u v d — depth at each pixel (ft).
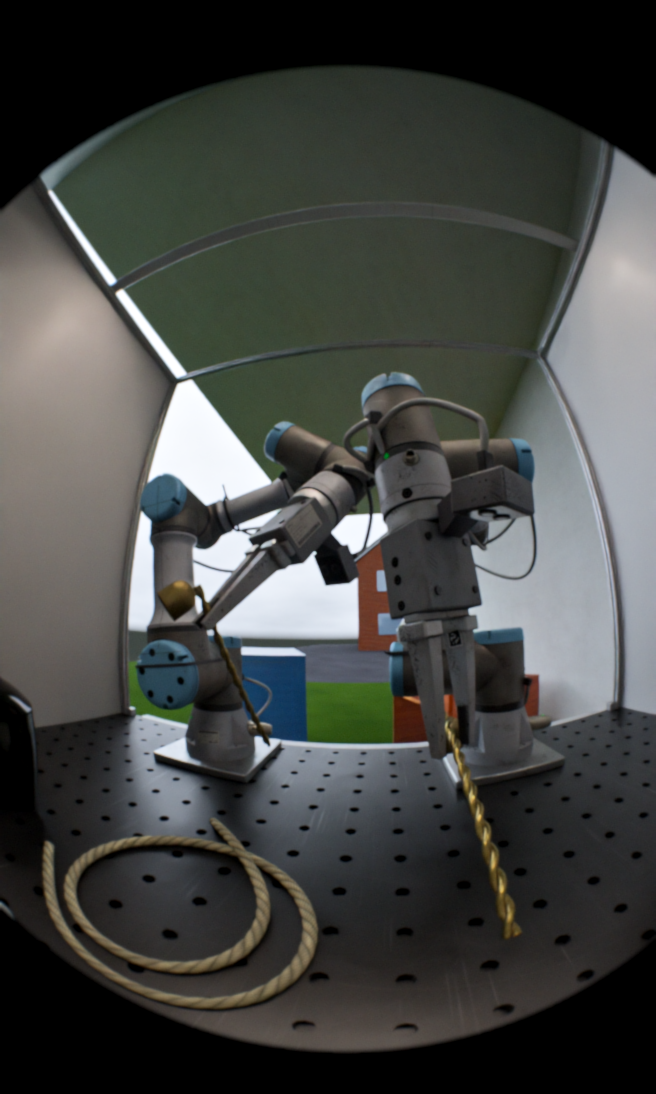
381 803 1.009
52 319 0.908
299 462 1.309
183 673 1.032
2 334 0.546
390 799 1.038
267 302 3.605
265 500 1.635
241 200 1.761
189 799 0.901
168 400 2.500
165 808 0.781
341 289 3.466
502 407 5.987
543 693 4.845
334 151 1.150
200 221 1.926
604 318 1.177
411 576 0.671
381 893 0.470
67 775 0.709
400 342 2.337
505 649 1.309
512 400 5.584
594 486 1.843
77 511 1.592
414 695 1.434
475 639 1.432
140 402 2.159
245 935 0.273
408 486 0.714
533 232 1.000
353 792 1.120
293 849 0.684
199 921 0.280
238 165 1.174
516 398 5.363
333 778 1.270
